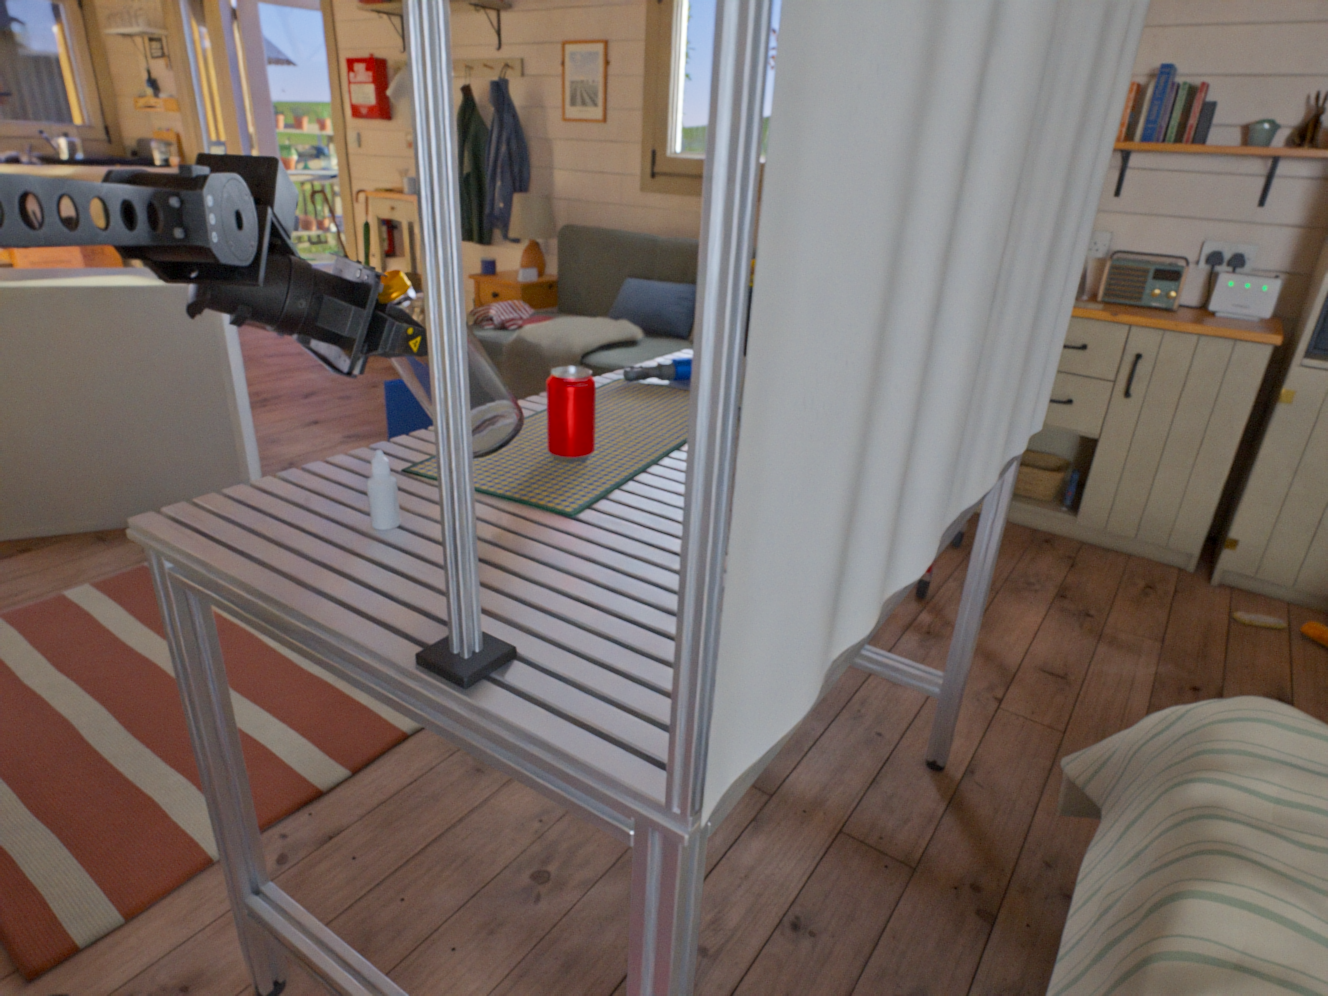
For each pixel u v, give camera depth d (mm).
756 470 451
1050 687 2033
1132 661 2162
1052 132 877
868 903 1414
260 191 605
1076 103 920
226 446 2608
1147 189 2727
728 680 501
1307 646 2280
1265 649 2254
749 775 644
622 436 1222
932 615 2327
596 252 3827
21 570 2299
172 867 1398
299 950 1044
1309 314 2255
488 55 4120
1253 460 2495
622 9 3618
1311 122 2353
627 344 3356
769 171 364
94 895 1341
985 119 655
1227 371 2423
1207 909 765
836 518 572
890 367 616
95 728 1711
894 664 1705
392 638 706
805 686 620
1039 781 1718
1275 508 2425
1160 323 2470
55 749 1649
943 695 1660
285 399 3874
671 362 1520
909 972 1298
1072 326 2622
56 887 1351
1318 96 2343
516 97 4103
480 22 4083
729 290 390
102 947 1267
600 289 3877
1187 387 2494
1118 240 2820
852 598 703
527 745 607
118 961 1247
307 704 1817
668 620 756
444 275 540
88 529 2533
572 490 1021
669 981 616
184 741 1689
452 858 1456
